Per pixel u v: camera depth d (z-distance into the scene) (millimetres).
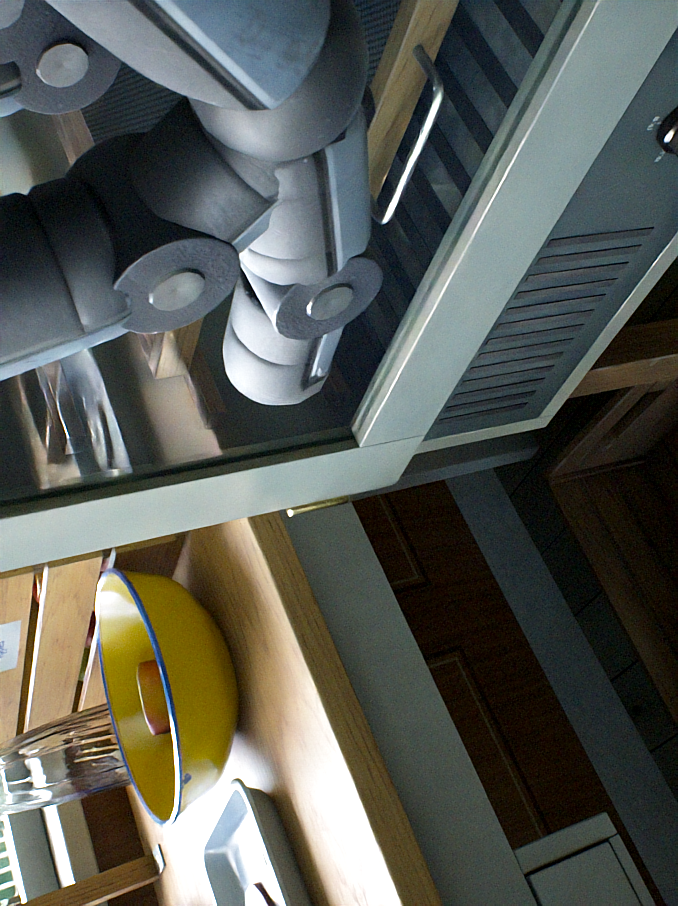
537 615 1616
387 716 737
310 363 148
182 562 893
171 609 781
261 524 737
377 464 677
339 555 801
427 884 629
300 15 94
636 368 814
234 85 94
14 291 109
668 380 1214
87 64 134
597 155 493
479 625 1574
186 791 765
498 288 555
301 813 740
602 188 553
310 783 715
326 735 676
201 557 844
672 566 1350
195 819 989
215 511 641
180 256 114
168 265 114
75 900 1111
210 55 90
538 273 599
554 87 441
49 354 118
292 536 799
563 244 582
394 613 786
